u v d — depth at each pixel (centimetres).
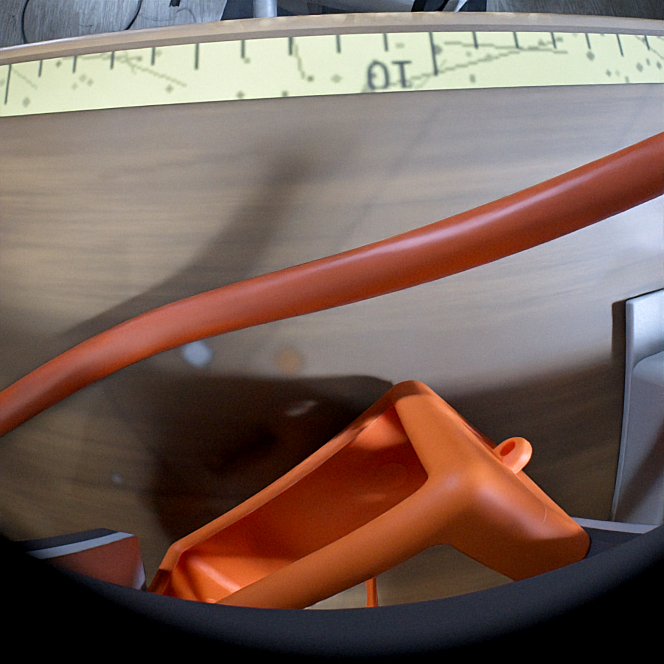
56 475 7.5
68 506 7.3
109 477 7.7
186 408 8.4
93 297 8.8
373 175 9.9
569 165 10.2
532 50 10.8
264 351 8.9
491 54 10.7
